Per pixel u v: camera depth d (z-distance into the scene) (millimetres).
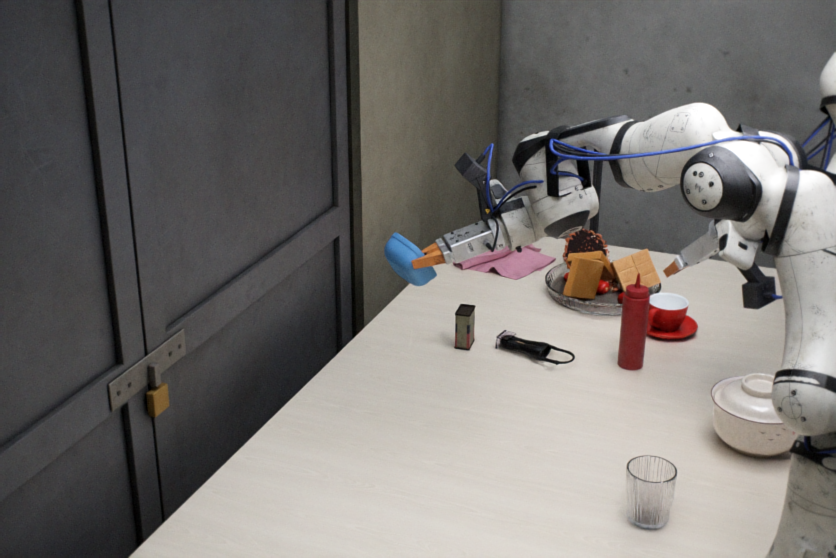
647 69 3516
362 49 2602
